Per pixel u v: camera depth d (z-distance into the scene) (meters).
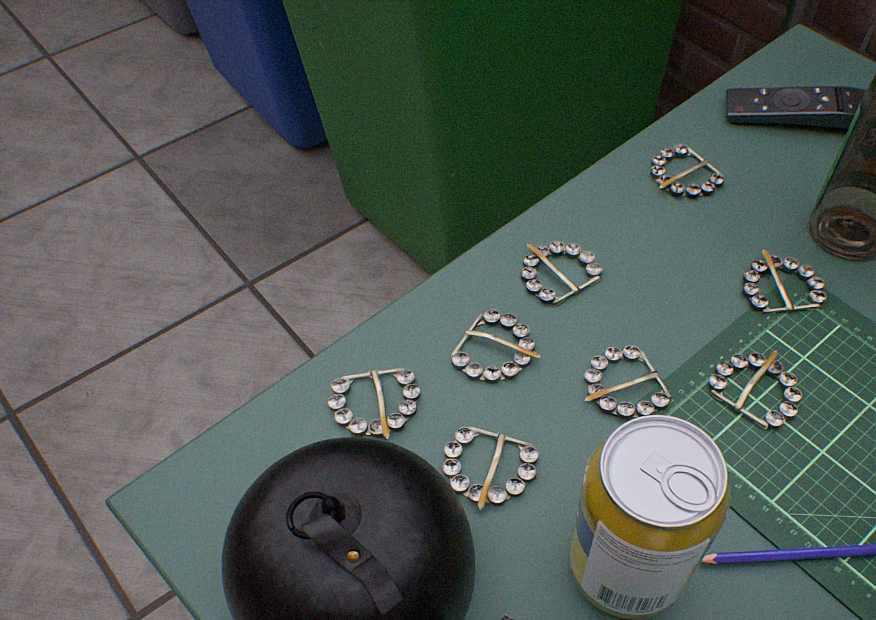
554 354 0.517
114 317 1.448
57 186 1.626
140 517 0.451
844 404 0.497
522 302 0.540
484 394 0.499
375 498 0.379
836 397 0.499
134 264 1.517
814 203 0.596
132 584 1.181
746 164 0.618
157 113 1.755
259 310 1.461
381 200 1.419
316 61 1.256
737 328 0.528
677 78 1.614
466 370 0.503
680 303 0.541
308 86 1.556
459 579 0.390
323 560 0.362
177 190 1.628
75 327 1.435
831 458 0.476
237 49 1.553
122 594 1.173
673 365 0.513
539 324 0.530
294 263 1.526
